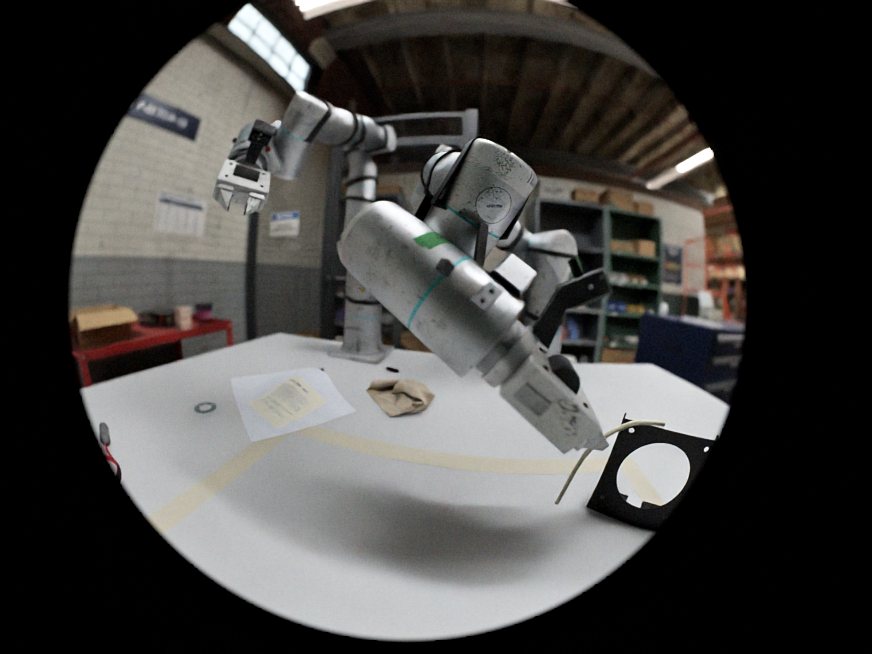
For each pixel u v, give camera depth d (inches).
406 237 9.18
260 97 66.30
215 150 56.09
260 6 46.51
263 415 16.11
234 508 7.63
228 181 13.52
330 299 71.02
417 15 75.50
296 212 70.82
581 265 113.26
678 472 7.59
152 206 40.96
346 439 14.86
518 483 10.93
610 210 95.87
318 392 19.55
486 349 7.72
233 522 6.83
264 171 16.73
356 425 16.67
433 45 104.95
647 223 97.21
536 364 7.07
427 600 4.83
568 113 144.22
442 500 10.12
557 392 6.74
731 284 92.47
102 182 24.62
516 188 9.95
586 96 111.43
